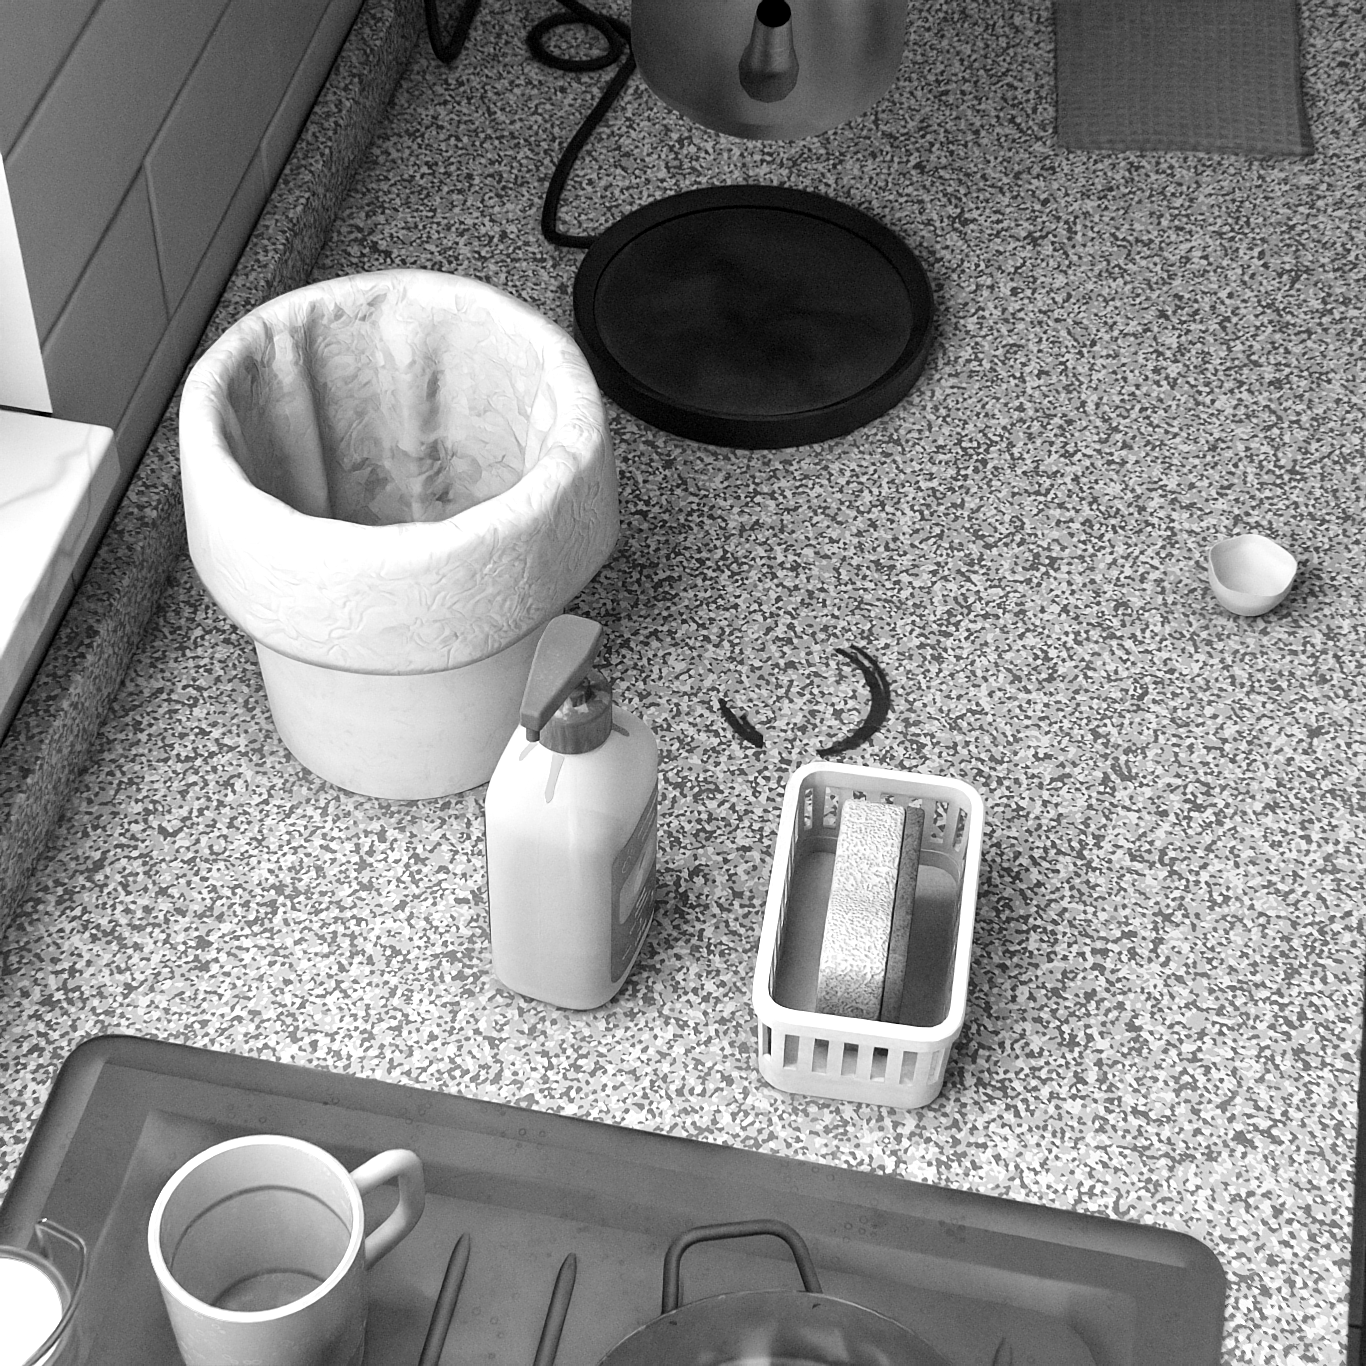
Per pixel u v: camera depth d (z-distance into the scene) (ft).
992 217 5.301
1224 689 4.509
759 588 4.636
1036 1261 3.792
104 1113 3.914
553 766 3.744
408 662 3.945
